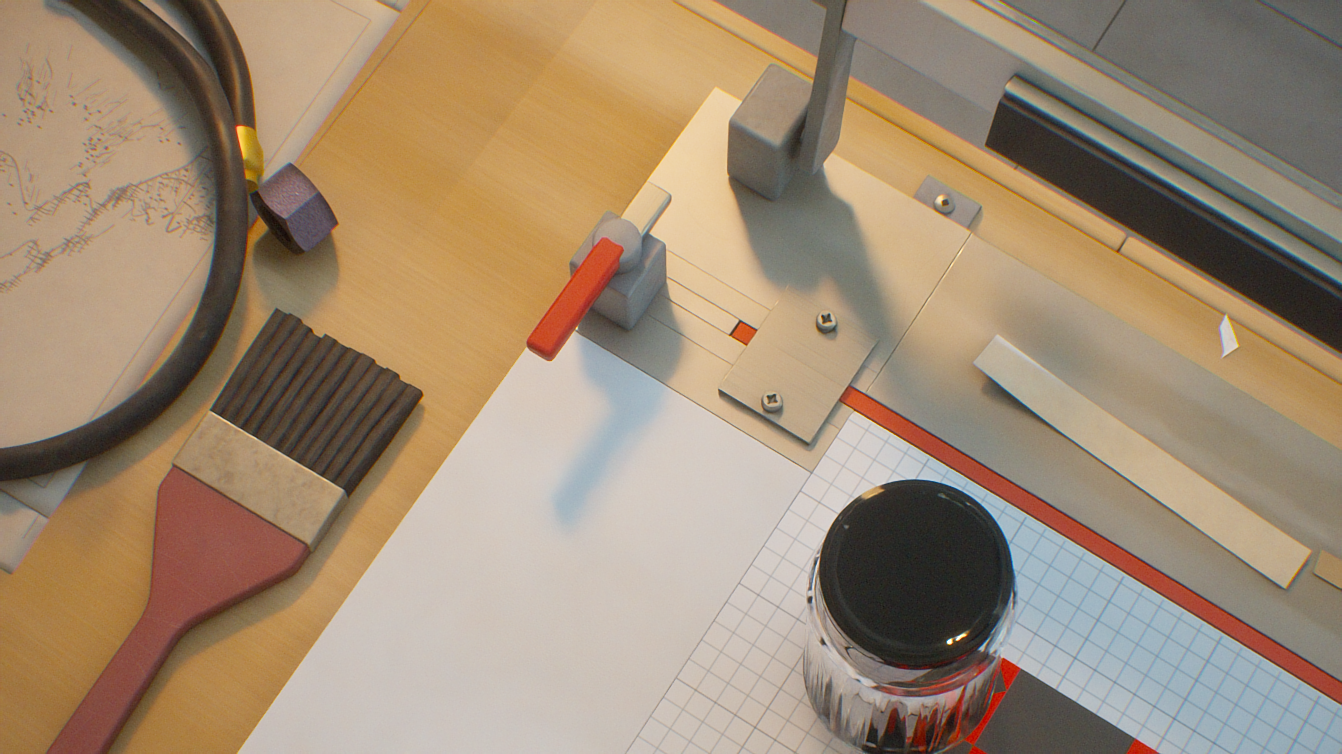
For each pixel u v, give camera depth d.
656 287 1.036
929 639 0.847
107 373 1.052
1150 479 1.014
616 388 1.030
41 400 1.048
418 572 1.002
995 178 1.084
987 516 0.864
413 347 1.056
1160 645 0.990
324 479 1.022
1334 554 1.003
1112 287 1.065
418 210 1.079
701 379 1.031
